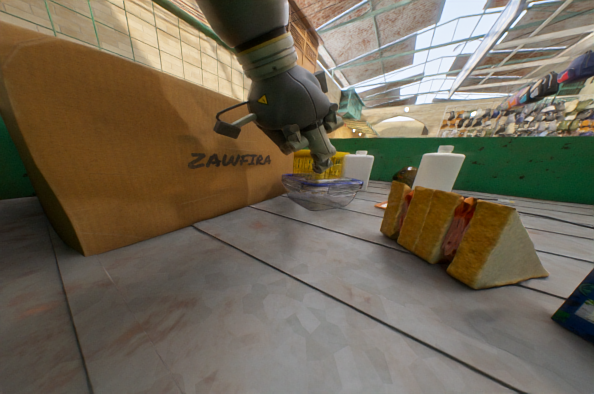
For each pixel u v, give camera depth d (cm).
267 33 13.9
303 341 10.4
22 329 10.3
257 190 36.4
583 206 49.2
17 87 11.7
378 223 29.5
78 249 17.2
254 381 8.5
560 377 9.0
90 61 13.9
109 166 16.4
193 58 233.0
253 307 12.5
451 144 63.8
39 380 8.2
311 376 8.8
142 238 20.4
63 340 9.9
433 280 16.2
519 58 529.7
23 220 24.5
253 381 8.5
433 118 831.9
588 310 11.0
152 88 17.6
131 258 17.3
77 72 13.6
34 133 12.7
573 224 33.6
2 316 11.1
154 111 18.2
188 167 22.6
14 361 8.8
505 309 13.3
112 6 165.4
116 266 16.1
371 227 27.7
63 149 13.9
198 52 236.2
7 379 8.2
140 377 8.3
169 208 22.0
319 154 23.2
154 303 12.5
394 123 1240.5
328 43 478.2
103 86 14.8
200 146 23.4
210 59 251.4
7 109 13.2
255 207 34.3
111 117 15.7
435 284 15.7
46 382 8.1
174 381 8.2
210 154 24.9
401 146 72.4
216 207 28.3
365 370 9.1
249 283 14.8
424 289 15.0
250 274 15.9
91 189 15.9
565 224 33.4
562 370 9.5
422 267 18.1
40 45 12.1
